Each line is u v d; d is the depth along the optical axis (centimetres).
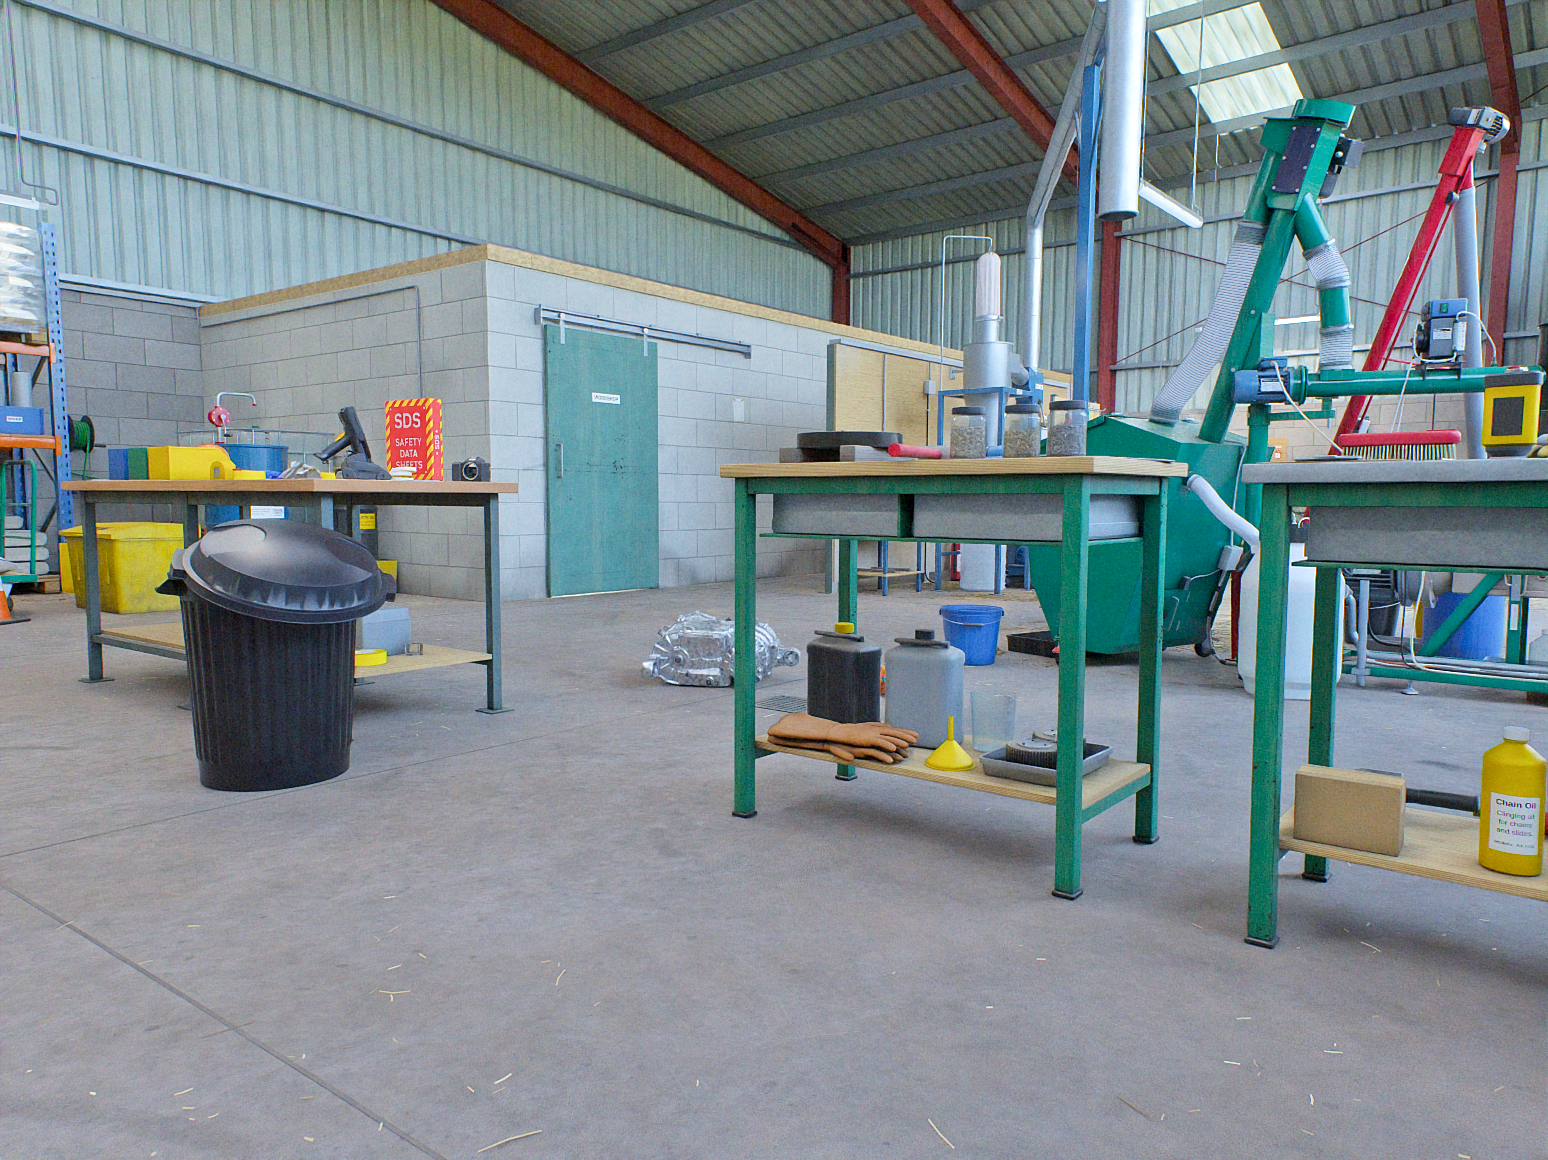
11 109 963.2
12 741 351.7
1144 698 247.9
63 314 970.7
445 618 698.8
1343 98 1320.9
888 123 1512.7
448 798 284.0
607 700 419.8
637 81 1483.7
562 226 1445.7
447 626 656.1
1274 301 1498.3
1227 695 437.1
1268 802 191.0
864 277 1908.7
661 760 324.7
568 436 840.8
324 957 187.3
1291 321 1367.7
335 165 1194.8
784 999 171.3
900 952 189.0
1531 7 1141.3
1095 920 204.1
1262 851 192.1
